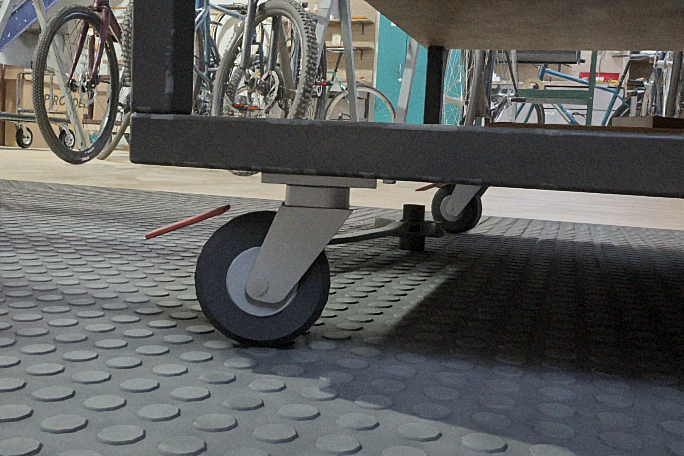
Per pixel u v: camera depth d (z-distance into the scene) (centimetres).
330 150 34.9
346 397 33.2
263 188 210.5
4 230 85.1
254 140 36.1
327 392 33.4
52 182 185.8
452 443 28.5
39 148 725.9
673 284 71.1
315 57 268.7
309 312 39.9
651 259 89.3
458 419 31.2
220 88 318.1
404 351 41.6
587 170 31.5
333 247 84.7
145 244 79.6
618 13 79.0
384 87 762.4
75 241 79.1
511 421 31.0
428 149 33.5
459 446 28.3
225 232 39.3
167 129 37.5
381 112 765.5
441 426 30.3
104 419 29.1
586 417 32.3
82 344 39.6
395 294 58.1
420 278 66.2
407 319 49.8
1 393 31.4
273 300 39.3
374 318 49.6
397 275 68.0
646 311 57.1
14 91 726.1
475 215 105.5
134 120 38.0
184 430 28.4
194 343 40.9
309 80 266.3
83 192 152.8
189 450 26.3
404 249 86.6
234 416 30.2
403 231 83.5
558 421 31.6
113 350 38.7
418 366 38.8
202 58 363.6
